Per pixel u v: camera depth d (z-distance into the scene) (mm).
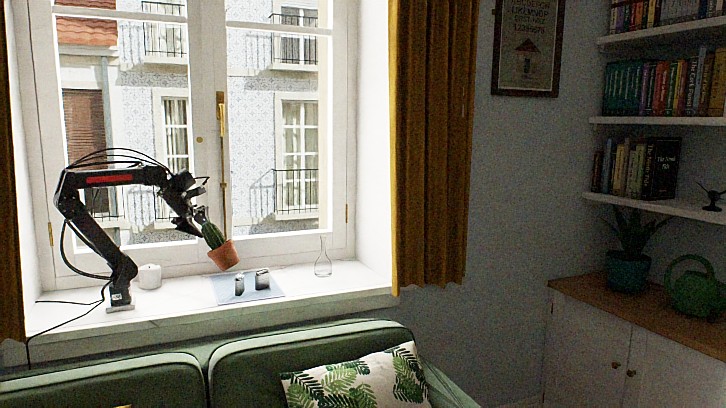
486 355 1959
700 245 1823
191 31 1606
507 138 1812
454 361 1893
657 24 1711
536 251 1974
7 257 1160
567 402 1991
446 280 1702
